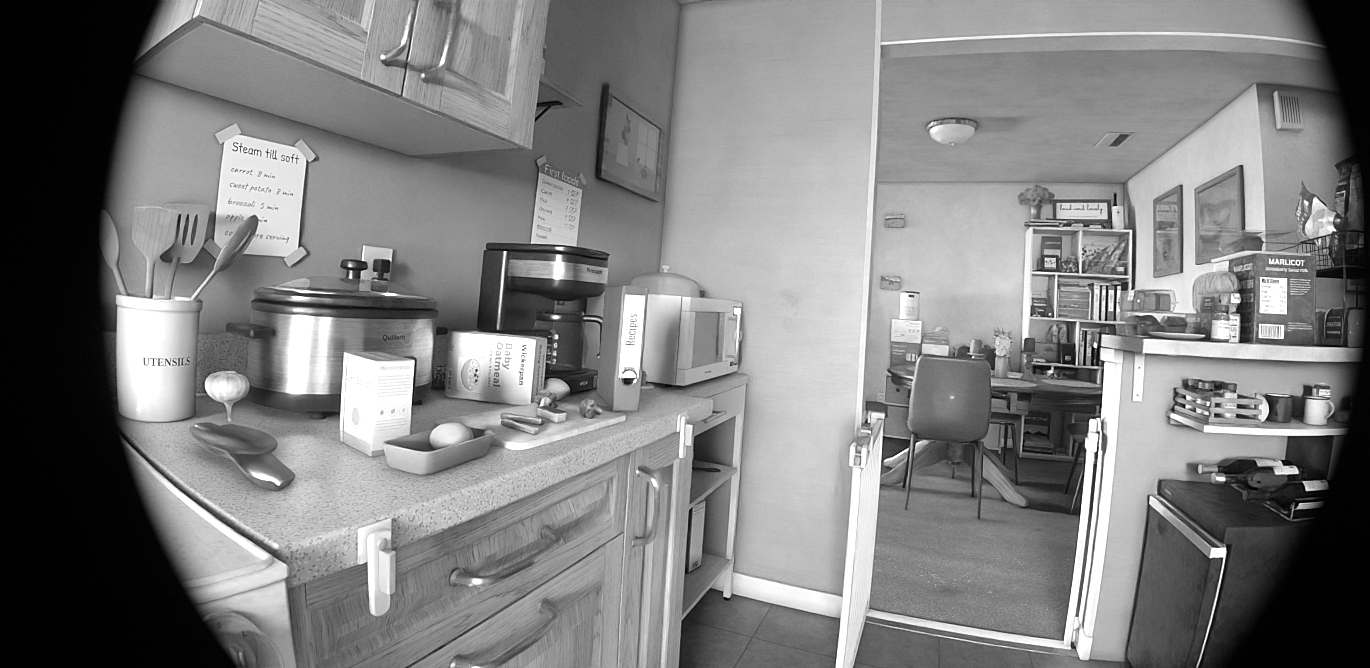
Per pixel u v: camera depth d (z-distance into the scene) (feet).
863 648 5.679
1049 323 15.557
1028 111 10.620
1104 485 5.543
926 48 6.700
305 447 1.998
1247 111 8.275
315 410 2.393
